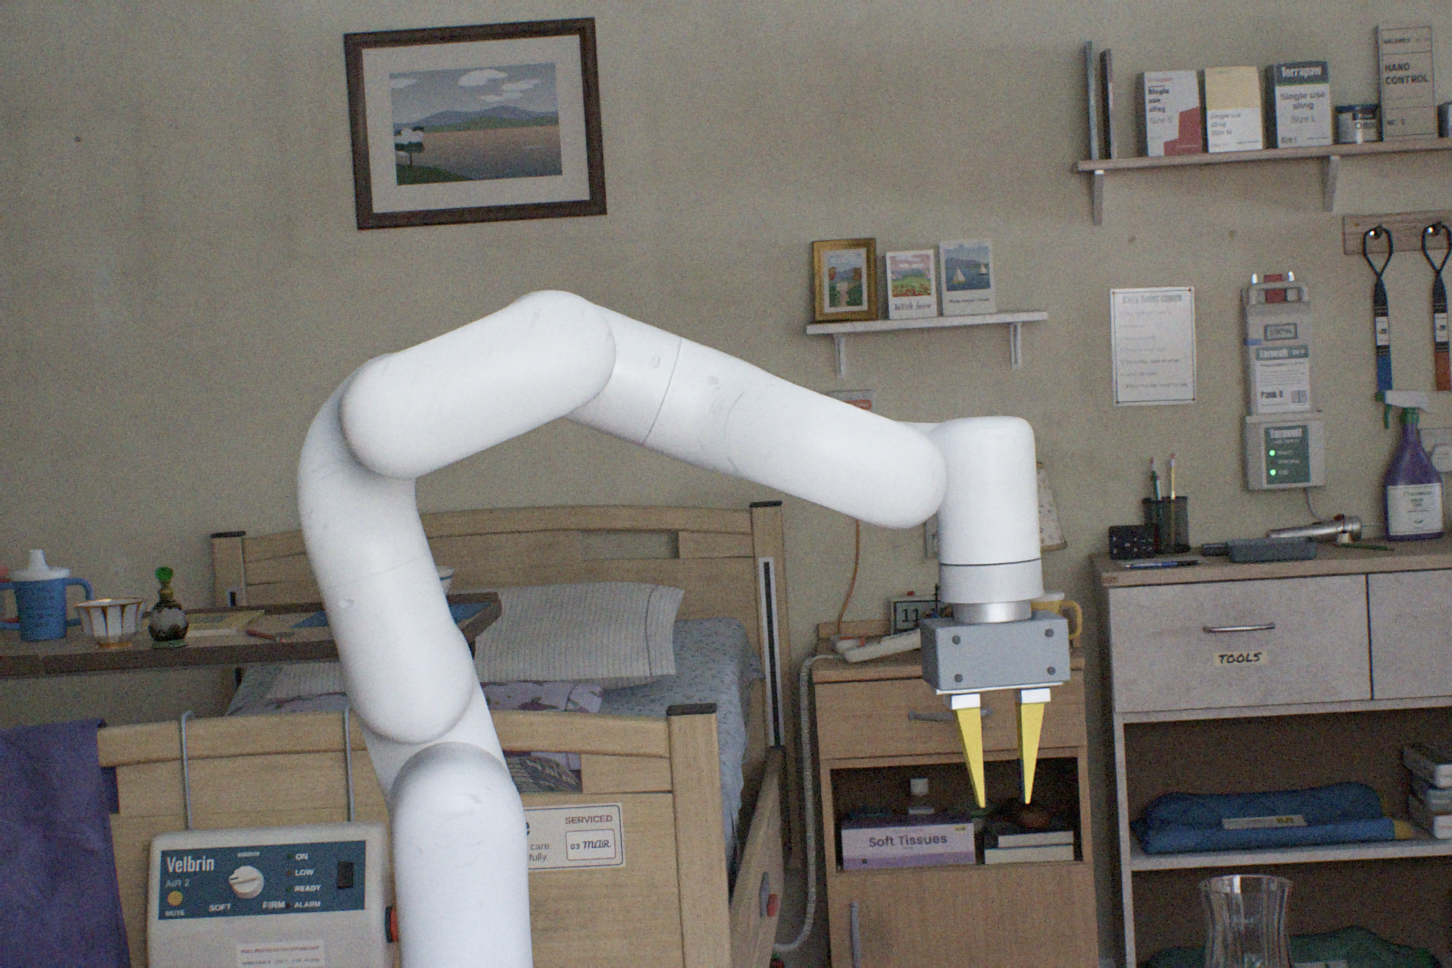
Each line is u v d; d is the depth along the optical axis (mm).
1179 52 5652
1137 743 5718
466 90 5719
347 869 3538
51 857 3609
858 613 5760
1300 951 5580
